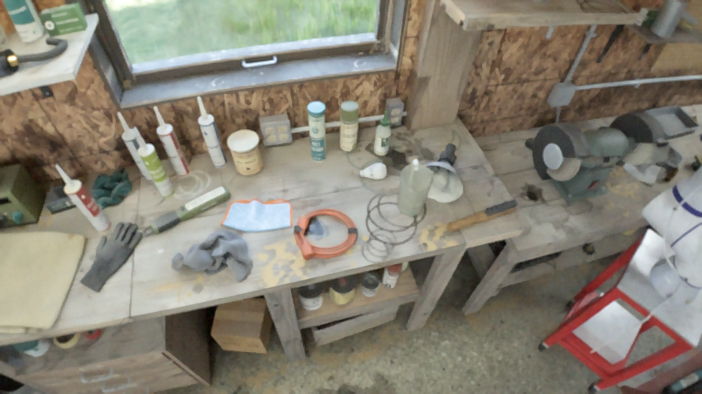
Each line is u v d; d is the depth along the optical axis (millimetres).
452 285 2160
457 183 1270
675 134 1842
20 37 875
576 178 1520
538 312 2069
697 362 1855
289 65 1321
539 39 1416
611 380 1633
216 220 1240
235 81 1255
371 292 1599
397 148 1475
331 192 1330
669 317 1267
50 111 1118
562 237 1445
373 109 1487
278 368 1854
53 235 1121
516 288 2158
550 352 1930
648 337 1975
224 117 1333
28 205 1162
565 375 1855
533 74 1557
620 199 1576
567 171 1378
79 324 1005
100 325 1027
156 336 1313
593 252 1957
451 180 1299
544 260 1899
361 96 1421
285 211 1266
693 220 1194
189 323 1667
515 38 1386
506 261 1575
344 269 1145
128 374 1396
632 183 1638
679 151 1795
